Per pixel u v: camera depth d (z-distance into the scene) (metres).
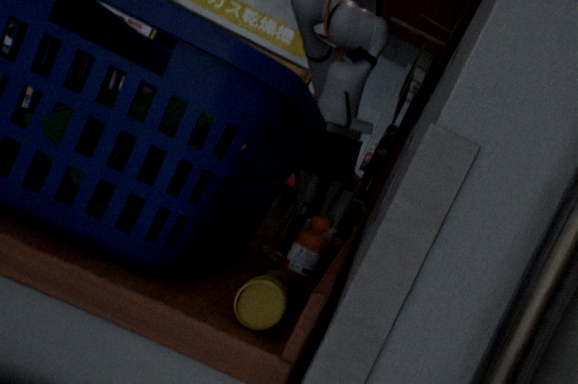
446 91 0.390
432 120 0.386
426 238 0.316
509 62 0.317
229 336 0.463
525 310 0.239
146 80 0.488
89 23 0.703
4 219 0.498
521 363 0.237
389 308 0.317
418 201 0.316
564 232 0.238
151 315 0.461
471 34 0.452
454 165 0.315
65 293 0.461
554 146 0.318
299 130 0.645
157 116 0.492
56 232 0.513
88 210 0.554
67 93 0.492
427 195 0.316
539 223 0.319
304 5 1.235
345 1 1.072
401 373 0.321
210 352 0.462
